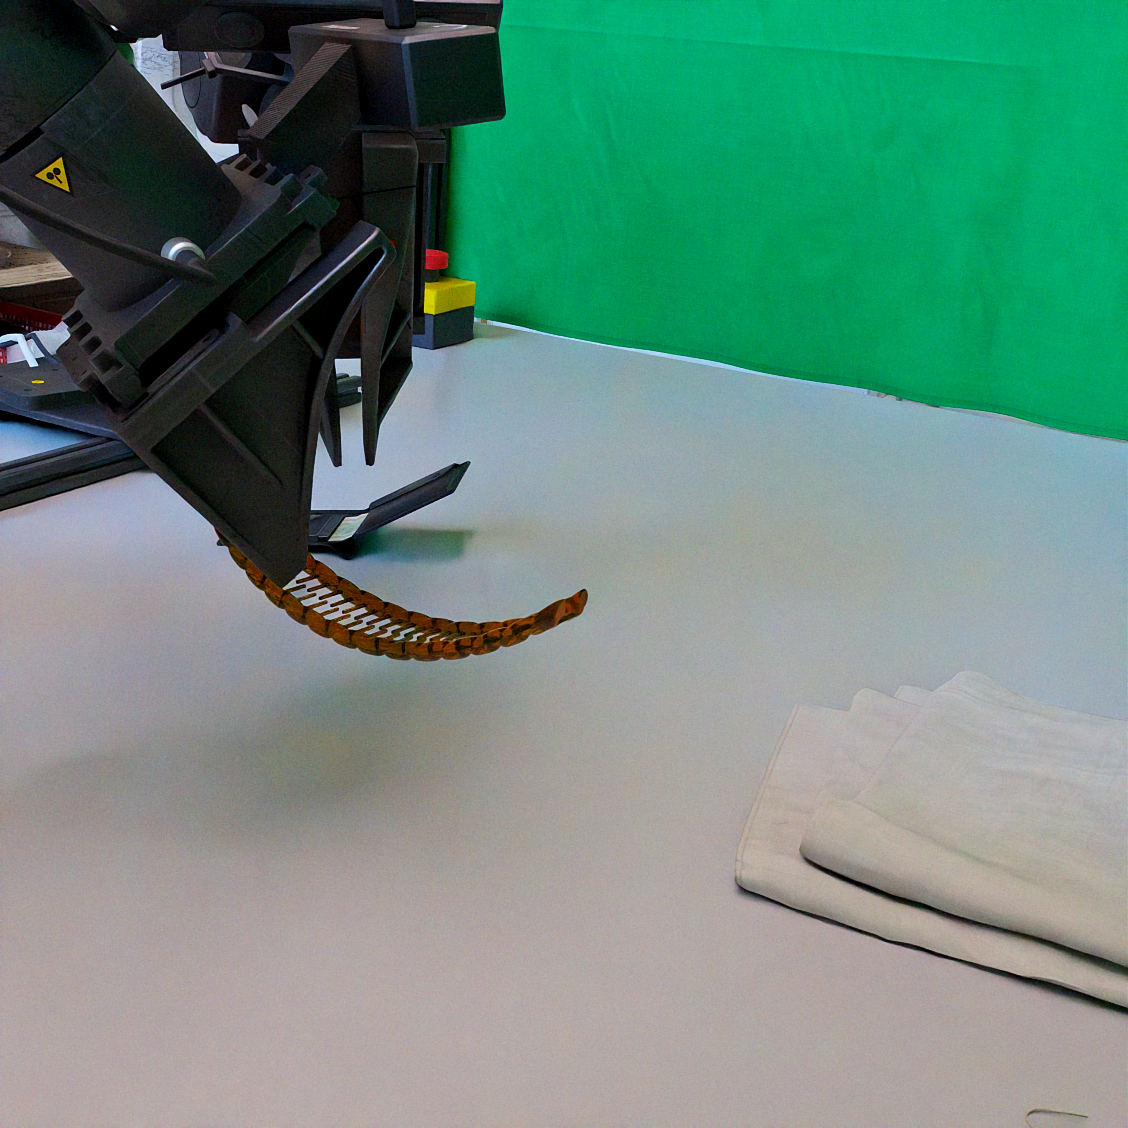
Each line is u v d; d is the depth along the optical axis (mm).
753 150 1229
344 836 503
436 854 497
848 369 1245
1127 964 440
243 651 641
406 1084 389
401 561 762
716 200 1260
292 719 583
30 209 357
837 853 480
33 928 441
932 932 463
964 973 456
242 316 494
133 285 427
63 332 2808
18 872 468
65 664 615
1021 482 1002
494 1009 421
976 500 952
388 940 449
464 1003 423
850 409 1169
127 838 492
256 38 518
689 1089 396
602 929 463
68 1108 371
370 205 540
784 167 1214
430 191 1343
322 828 507
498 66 411
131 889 464
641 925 467
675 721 608
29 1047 391
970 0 1107
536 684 632
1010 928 457
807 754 584
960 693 610
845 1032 424
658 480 939
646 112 1258
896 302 1207
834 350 1243
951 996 444
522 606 716
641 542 821
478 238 1386
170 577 716
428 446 972
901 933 466
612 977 440
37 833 490
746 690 643
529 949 450
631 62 1248
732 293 1276
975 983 451
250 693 602
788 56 1187
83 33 401
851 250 1209
